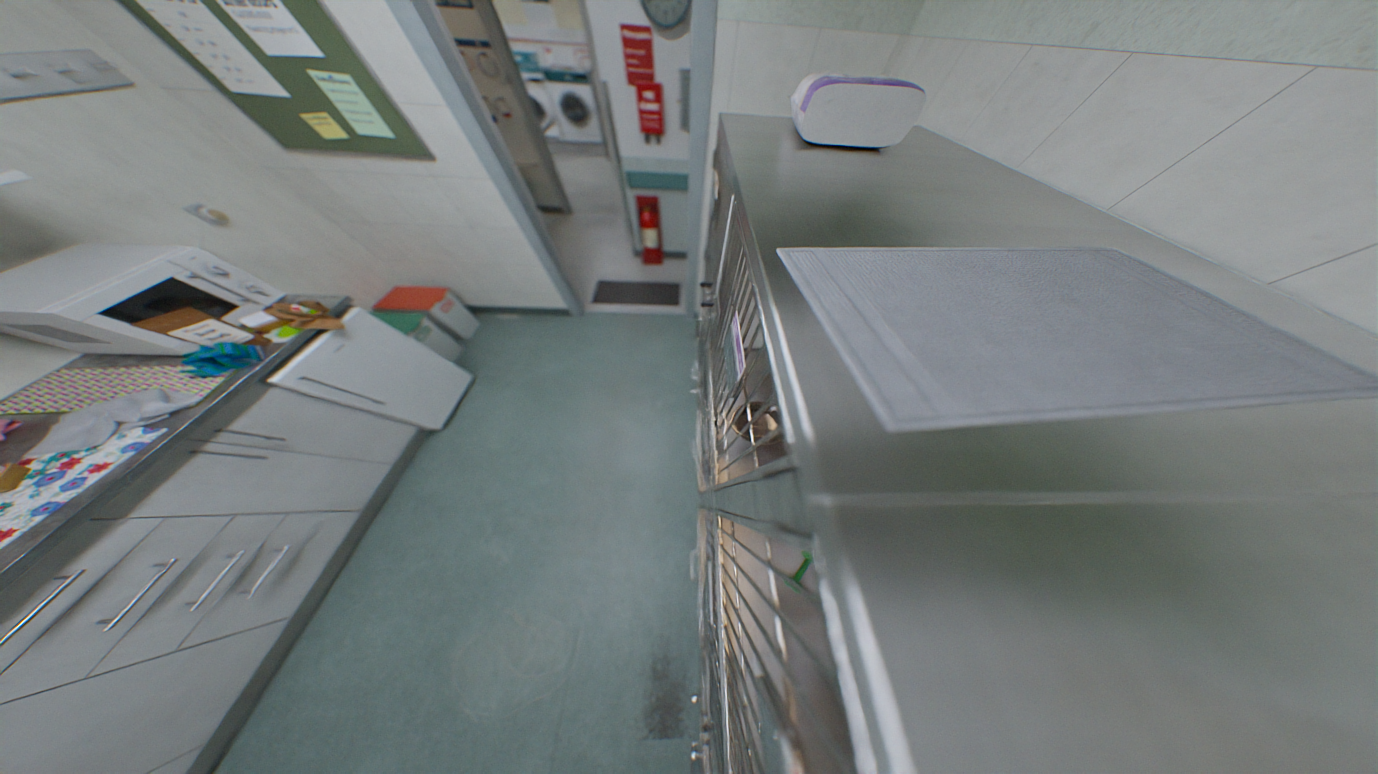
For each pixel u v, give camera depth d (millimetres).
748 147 631
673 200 2534
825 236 379
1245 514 174
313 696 1070
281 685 1082
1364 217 316
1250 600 146
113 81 1000
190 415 853
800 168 556
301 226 1508
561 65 4542
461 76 1119
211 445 903
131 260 900
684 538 1459
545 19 4104
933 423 200
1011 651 129
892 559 149
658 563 1387
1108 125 511
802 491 198
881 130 632
